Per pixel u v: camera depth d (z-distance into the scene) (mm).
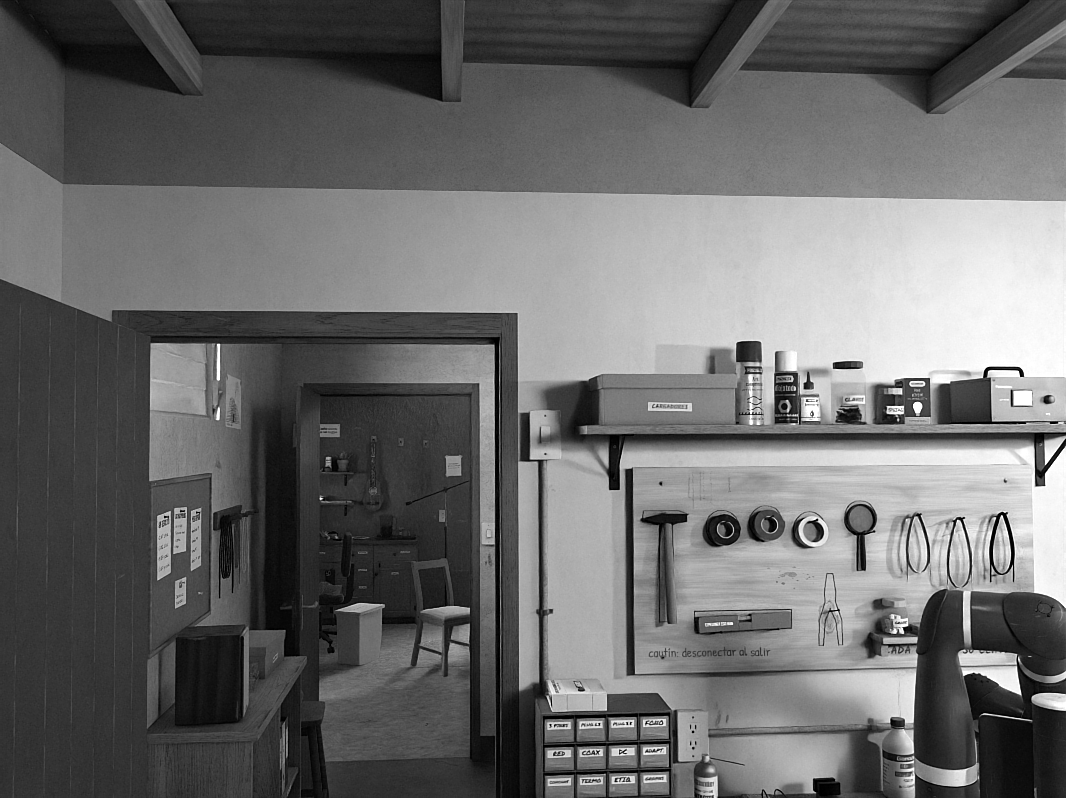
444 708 6220
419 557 9505
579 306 2338
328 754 5321
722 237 2374
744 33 1941
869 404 2390
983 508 2374
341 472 9274
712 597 2310
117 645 1992
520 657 2296
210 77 2282
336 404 9491
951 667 1686
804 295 2386
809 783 2343
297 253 2286
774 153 2391
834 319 2391
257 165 2284
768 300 2378
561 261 2339
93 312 2242
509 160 2335
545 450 2279
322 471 9457
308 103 2299
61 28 2119
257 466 4524
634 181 2359
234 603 4035
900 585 2349
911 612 2349
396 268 2305
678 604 2302
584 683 2213
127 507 2061
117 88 2263
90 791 1826
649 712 2126
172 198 2267
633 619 2300
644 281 2354
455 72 2141
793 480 2336
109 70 2263
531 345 2325
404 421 9541
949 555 2324
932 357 2408
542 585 2293
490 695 5208
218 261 2270
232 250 2274
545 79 2349
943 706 1685
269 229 2283
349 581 8161
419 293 2307
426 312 2304
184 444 3277
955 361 2413
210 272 2268
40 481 1583
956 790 1686
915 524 2358
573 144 2349
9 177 1974
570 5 2039
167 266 2260
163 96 2271
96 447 1861
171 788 2814
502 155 2334
